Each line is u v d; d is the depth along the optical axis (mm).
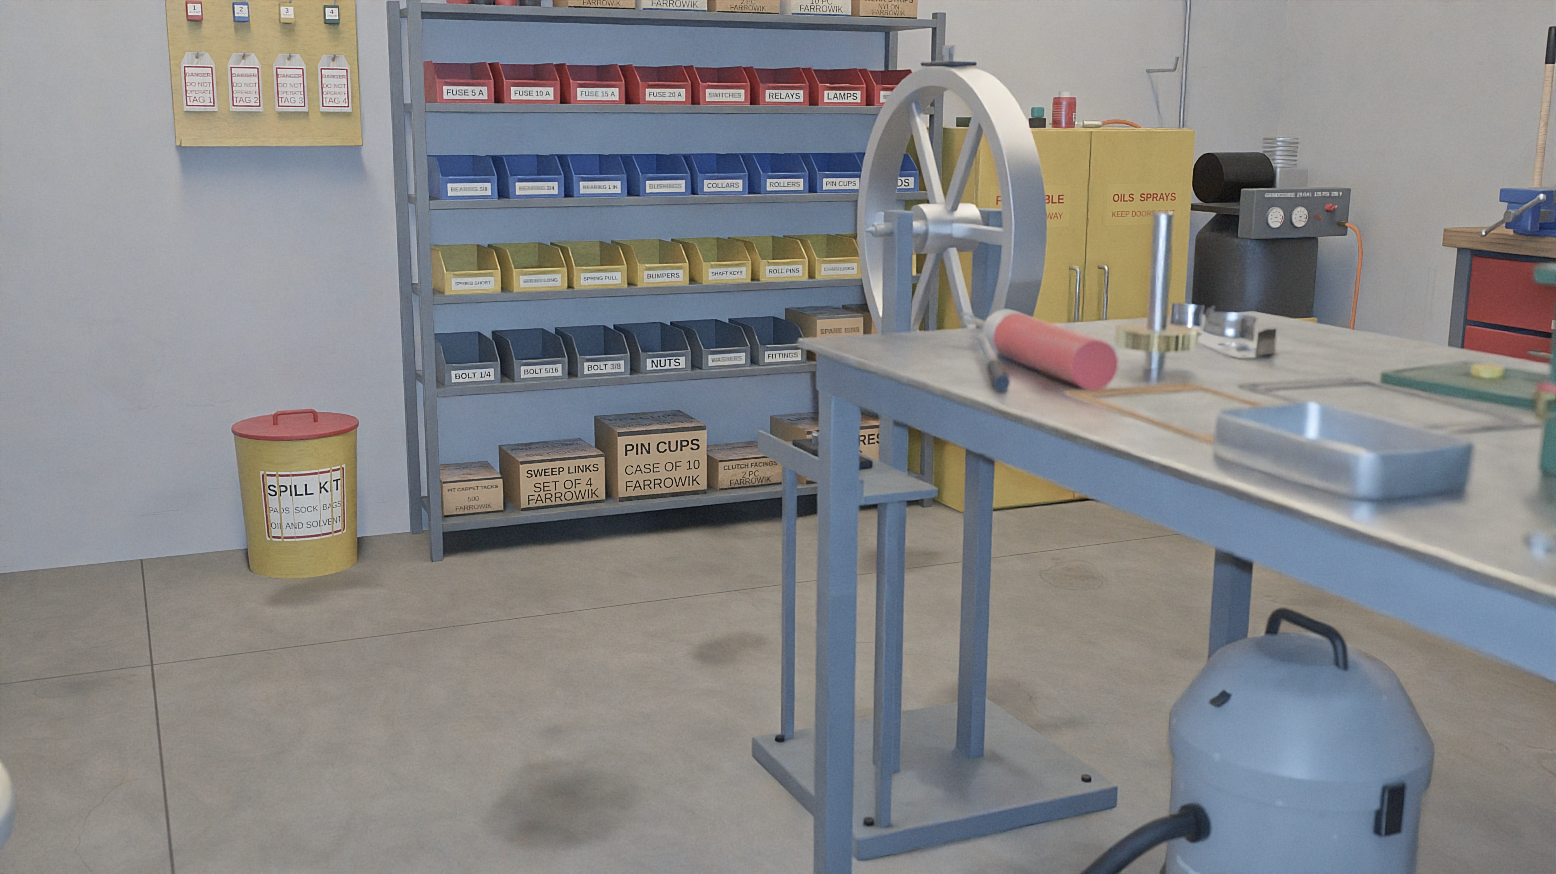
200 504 4058
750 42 4424
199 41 3827
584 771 2753
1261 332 1962
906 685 3174
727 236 4511
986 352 1869
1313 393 1728
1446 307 4643
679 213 4438
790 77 4308
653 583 3844
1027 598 3745
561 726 2953
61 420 3882
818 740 2216
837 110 4227
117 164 3820
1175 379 1813
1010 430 1665
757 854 2451
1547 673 1053
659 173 4313
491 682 3176
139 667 3248
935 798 2564
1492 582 1065
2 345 3795
